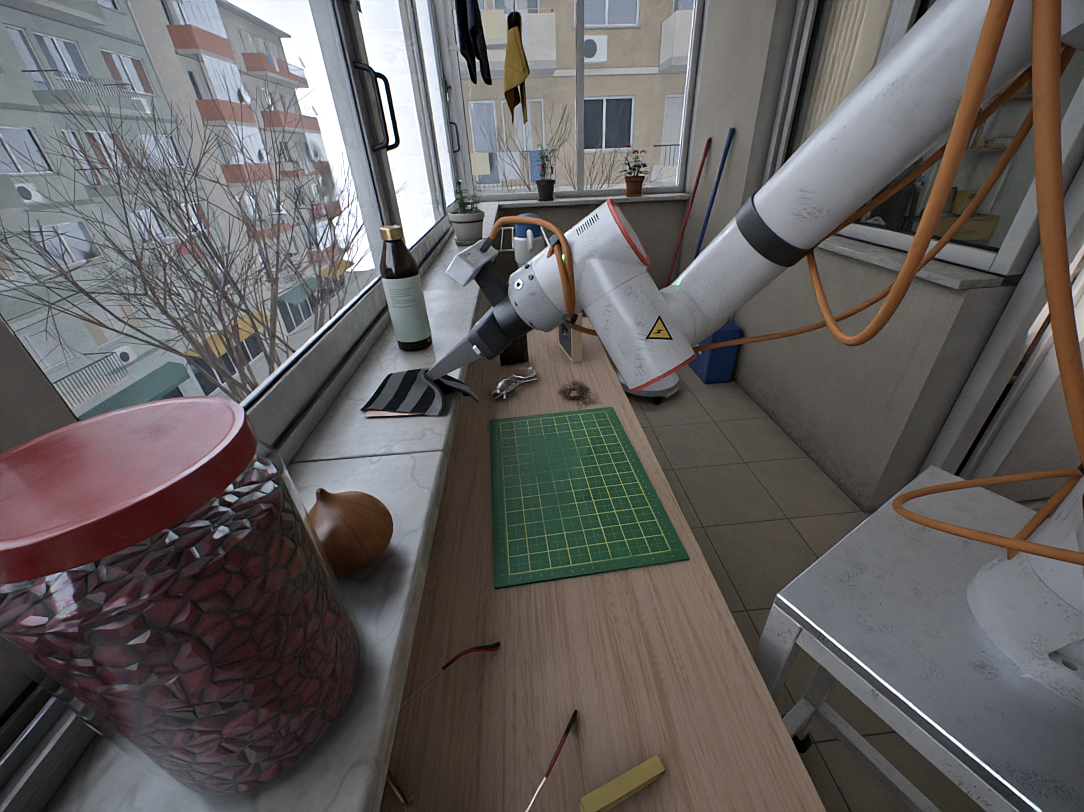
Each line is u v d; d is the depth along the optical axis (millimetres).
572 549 531
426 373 558
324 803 219
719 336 2350
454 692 397
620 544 535
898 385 1406
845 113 327
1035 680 358
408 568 343
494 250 505
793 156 369
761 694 387
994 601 390
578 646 430
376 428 522
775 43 1947
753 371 2297
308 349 558
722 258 427
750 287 432
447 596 484
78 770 235
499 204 2815
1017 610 371
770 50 1958
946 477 574
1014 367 1238
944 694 351
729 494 1709
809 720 907
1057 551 238
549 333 1172
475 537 557
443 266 1275
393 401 566
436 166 1657
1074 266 1090
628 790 318
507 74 1541
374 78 806
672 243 3149
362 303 747
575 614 459
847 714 1041
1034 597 363
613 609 463
